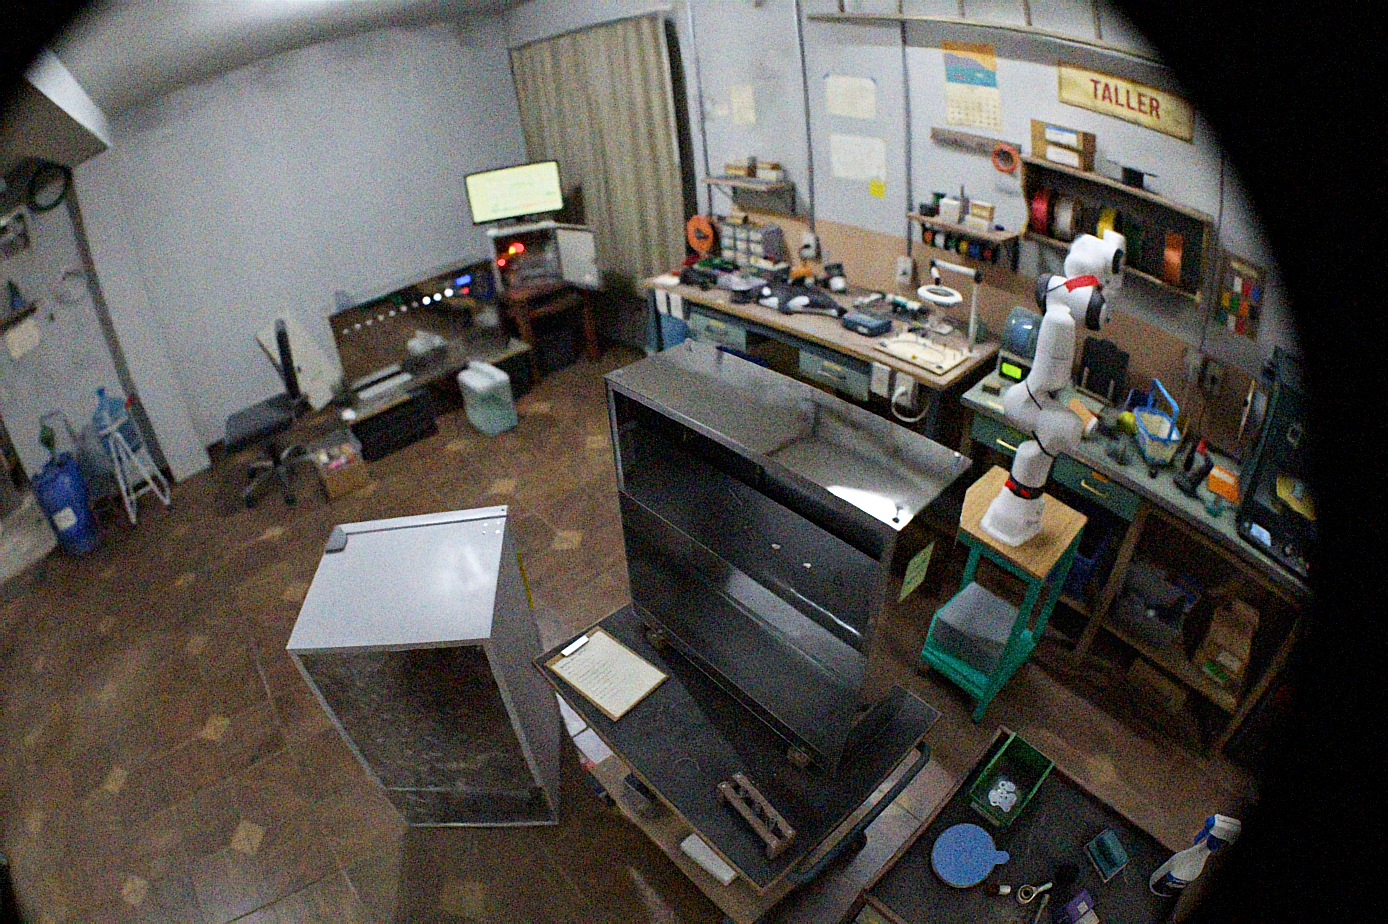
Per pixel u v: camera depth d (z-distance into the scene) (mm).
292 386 3223
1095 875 701
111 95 2070
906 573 844
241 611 2746
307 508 3384
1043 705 1819
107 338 3261
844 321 2357
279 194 3608
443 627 1339
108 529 3543
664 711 1335
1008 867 779
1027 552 1520
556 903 1595
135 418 3615
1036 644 1906
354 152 3776
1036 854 779
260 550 3121
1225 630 1388
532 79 3841
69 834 1688
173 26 1547
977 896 757
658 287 2977
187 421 3774
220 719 2220
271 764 2042
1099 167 1516
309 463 3796
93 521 3350
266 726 2188
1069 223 1606
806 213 2814
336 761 2051
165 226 3208
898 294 2612
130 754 2057
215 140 3143
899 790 1113
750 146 2863
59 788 1869
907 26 1826
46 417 2885
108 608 2855
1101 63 1259
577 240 3694
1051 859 761
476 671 1365
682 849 1484
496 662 1348
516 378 4023
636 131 3349
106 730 2157
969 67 1727
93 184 2653
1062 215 1616
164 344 3489
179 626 2693
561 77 3567
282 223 3719
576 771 1963
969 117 1864
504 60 4025
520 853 1739
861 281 2751
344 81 3462
